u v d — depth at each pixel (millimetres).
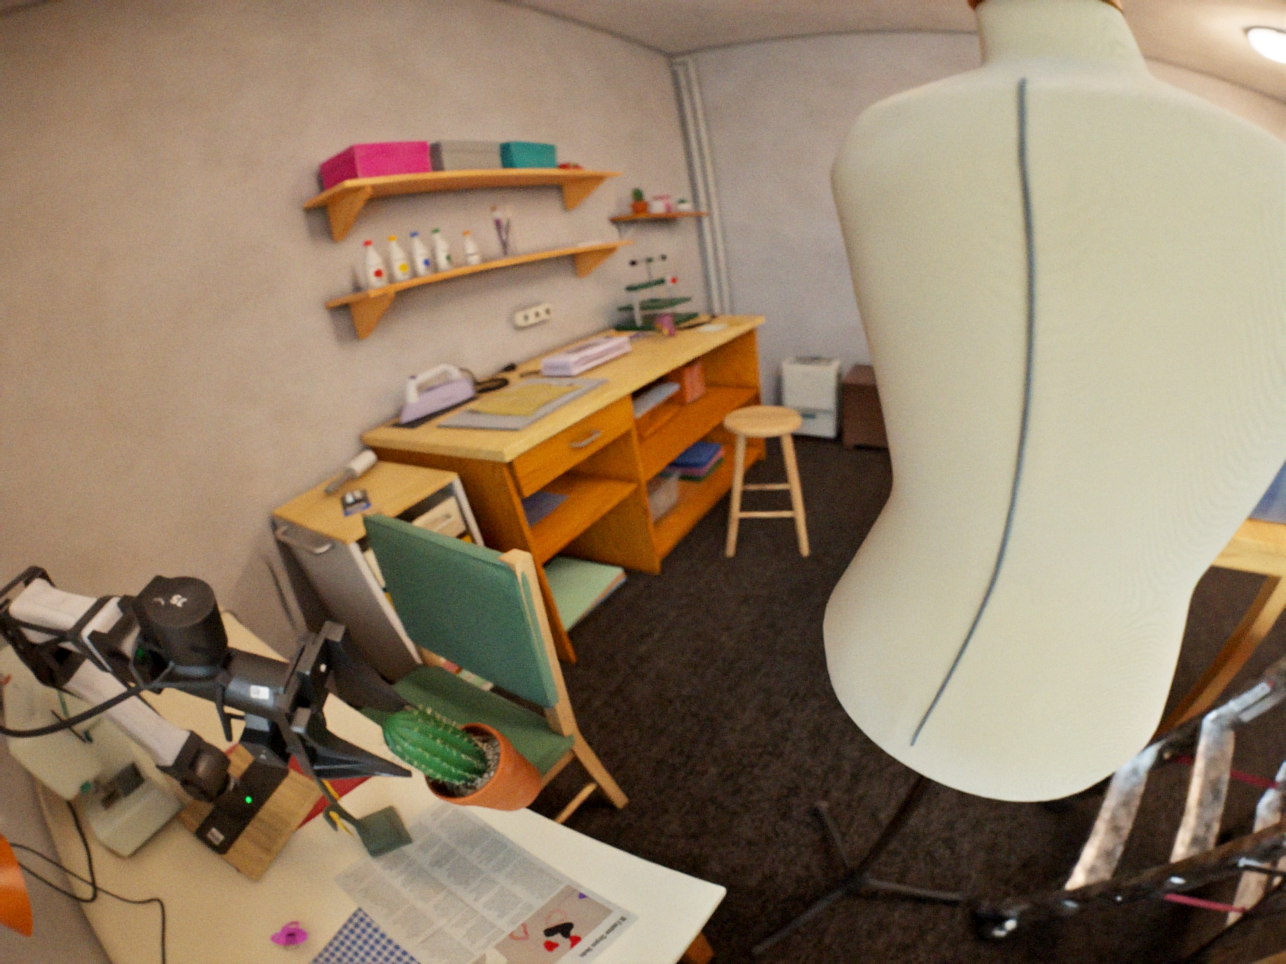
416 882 467
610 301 2534
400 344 1628
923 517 360
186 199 860
